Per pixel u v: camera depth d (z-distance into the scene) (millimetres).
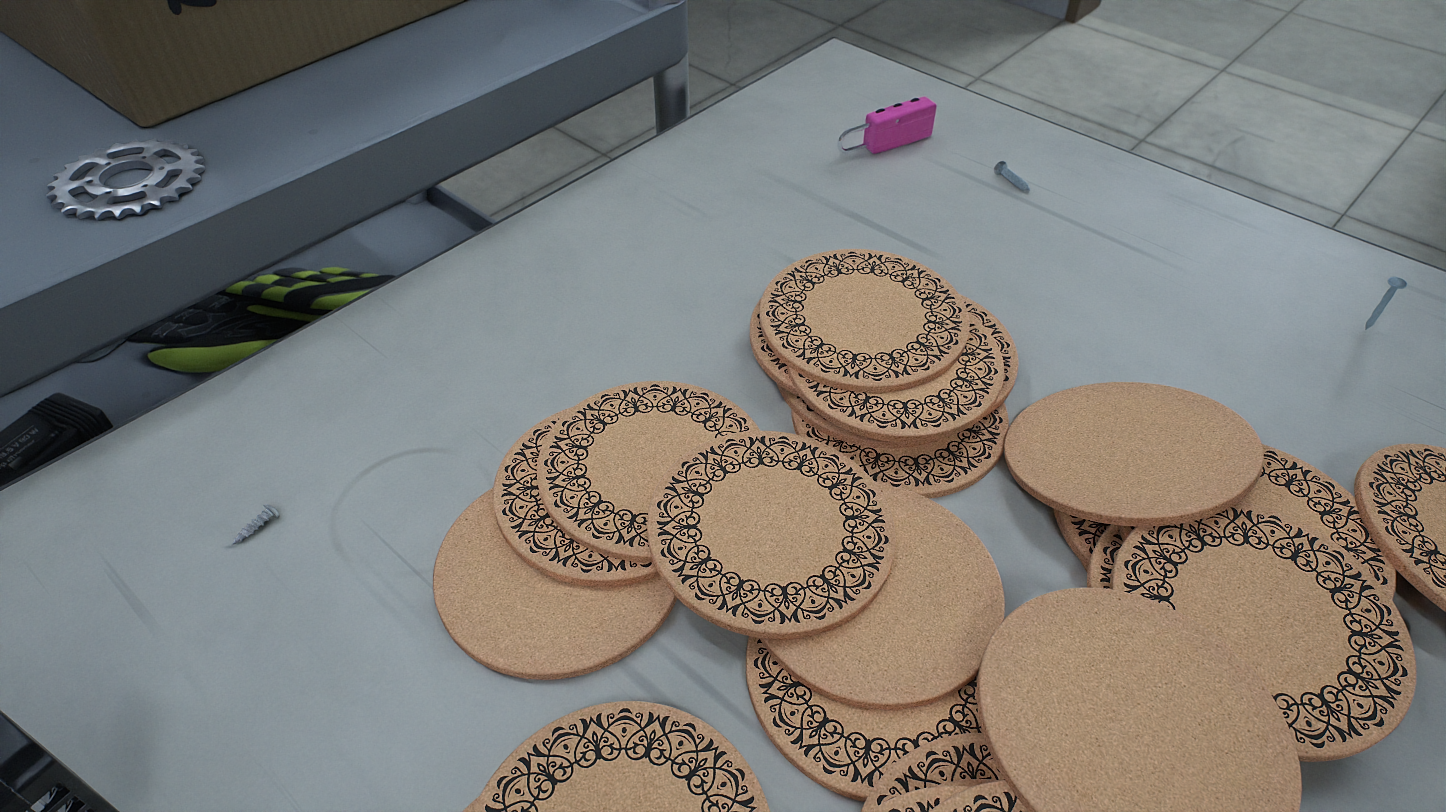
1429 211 1843
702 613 353
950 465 419
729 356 472
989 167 591
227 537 396
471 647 356
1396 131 2041
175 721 341
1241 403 452
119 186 499
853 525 384
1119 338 483
